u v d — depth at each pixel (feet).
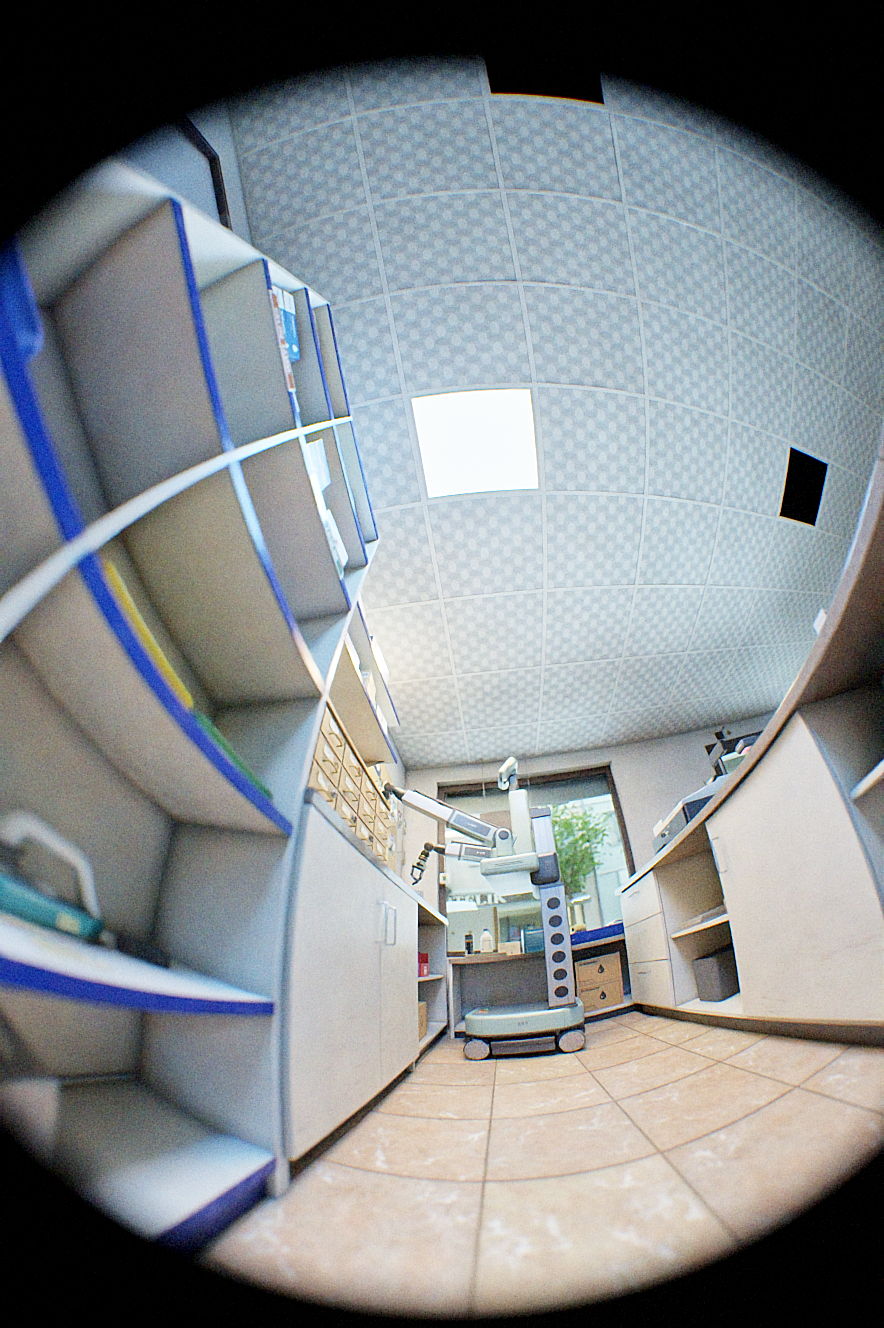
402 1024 2.616
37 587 0.446
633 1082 1.383
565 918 4.472
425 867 6.455
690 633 7.332
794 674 8.392
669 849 3.954
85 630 0.787
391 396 4.023
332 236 1.627
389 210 1.377
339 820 2.578
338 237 1.663
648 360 3.201
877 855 0.798
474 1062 2.883
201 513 1.608
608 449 4.582
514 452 4.768
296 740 2.480
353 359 3.470
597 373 3.585
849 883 0.919
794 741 1.805
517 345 3.374
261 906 1.596
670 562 6.053
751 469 4.201
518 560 6.218
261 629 2.283
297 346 2.079
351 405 4.066
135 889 1.368
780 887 1.666
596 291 2.404
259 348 1.550
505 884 5.650
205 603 2.078
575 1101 1.335
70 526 0.528
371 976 2.344
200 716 1.515
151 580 1.862
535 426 4.413
